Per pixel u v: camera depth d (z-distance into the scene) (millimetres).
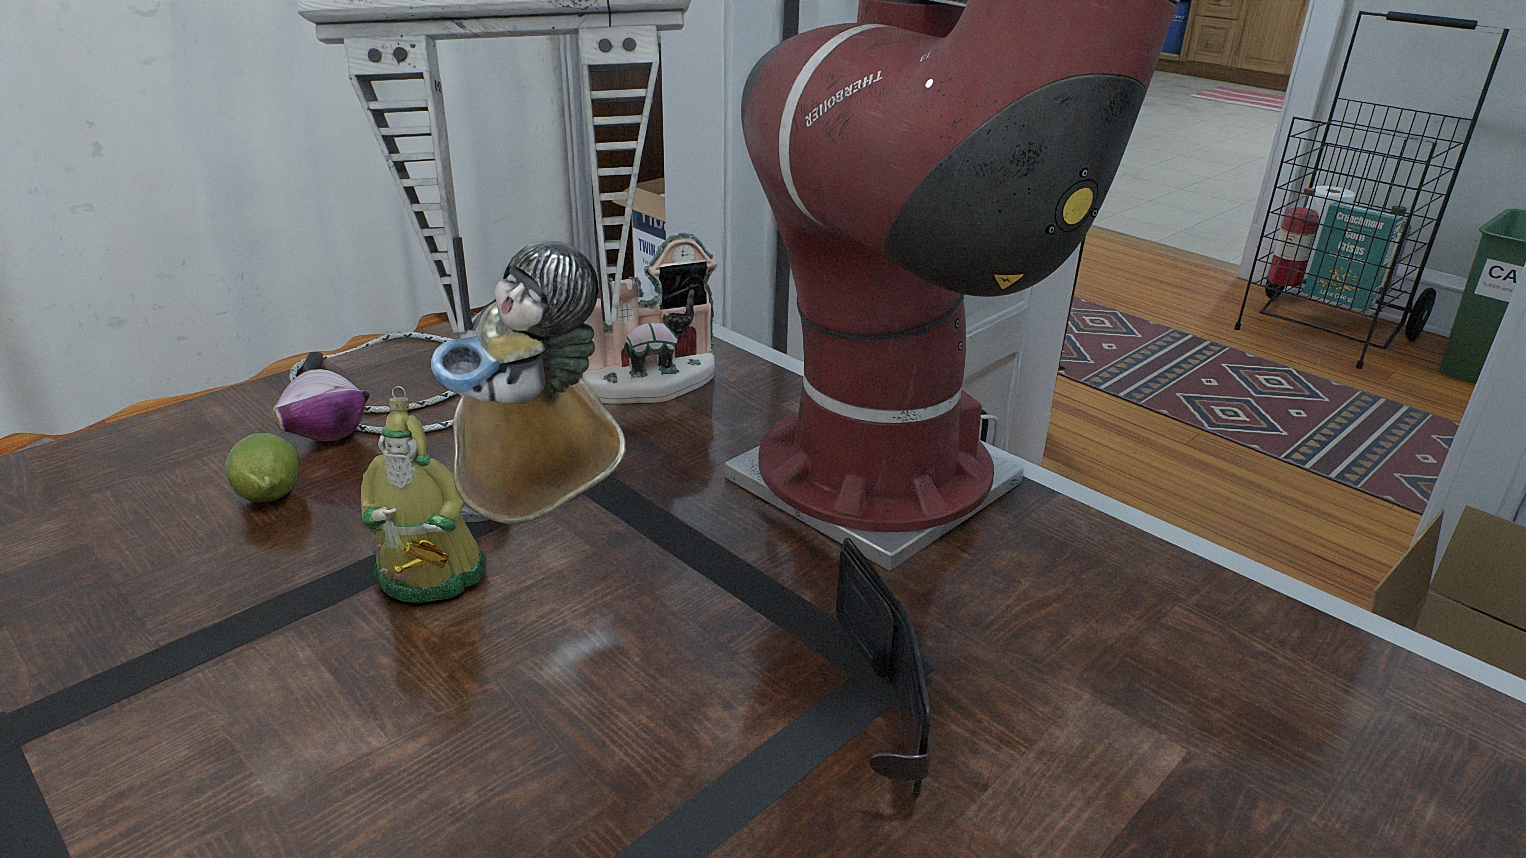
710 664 717
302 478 913
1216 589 804
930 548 843
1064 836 598
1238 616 776
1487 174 3241
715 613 765
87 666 701
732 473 918
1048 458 2693
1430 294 3333
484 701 681
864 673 712
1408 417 2929
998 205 546
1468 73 3191
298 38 1015
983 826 603
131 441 962
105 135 916
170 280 994
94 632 731
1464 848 597
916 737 608
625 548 833
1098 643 746
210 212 993
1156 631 759
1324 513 2495
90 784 614
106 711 666
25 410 959
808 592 789
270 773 625
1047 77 520
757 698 689
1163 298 3696
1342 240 3134
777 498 884
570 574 802
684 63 1476
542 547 832
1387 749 663
